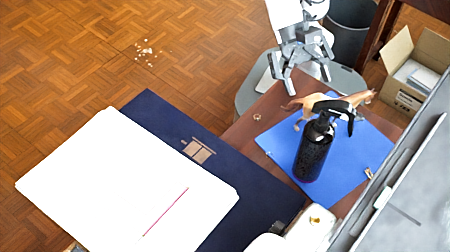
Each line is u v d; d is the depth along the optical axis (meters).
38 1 2.604
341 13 2.455
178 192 1.123
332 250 0.848
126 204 1.096
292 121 1.354
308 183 1.238
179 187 1.131
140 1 2.656
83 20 2.539
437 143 0.842
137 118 1.246
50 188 1.106
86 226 1.057
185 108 2.235
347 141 1.325
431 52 2.285
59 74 2.309
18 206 1.895
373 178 0.835
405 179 0.843
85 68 2.342
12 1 2.591
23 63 2.336
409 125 0.839
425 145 0.847
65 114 2.172
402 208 0.834
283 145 1.303
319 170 1.197
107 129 1.214
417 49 2.324
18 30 2.465
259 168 1.180
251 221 1.095
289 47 1.070
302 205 1.150
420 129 0.854
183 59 2.418
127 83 2.303
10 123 2.125
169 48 2.457
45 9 2.570
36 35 2.452
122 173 1.143
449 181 0.824
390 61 2.215
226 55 2.454
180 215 1.079
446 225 0.811
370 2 2.346
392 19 2.281
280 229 0.876
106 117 1.234
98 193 1.107
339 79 1.997
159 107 1.272
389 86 2.247
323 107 1.033
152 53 2.429
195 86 2.318
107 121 1.228
